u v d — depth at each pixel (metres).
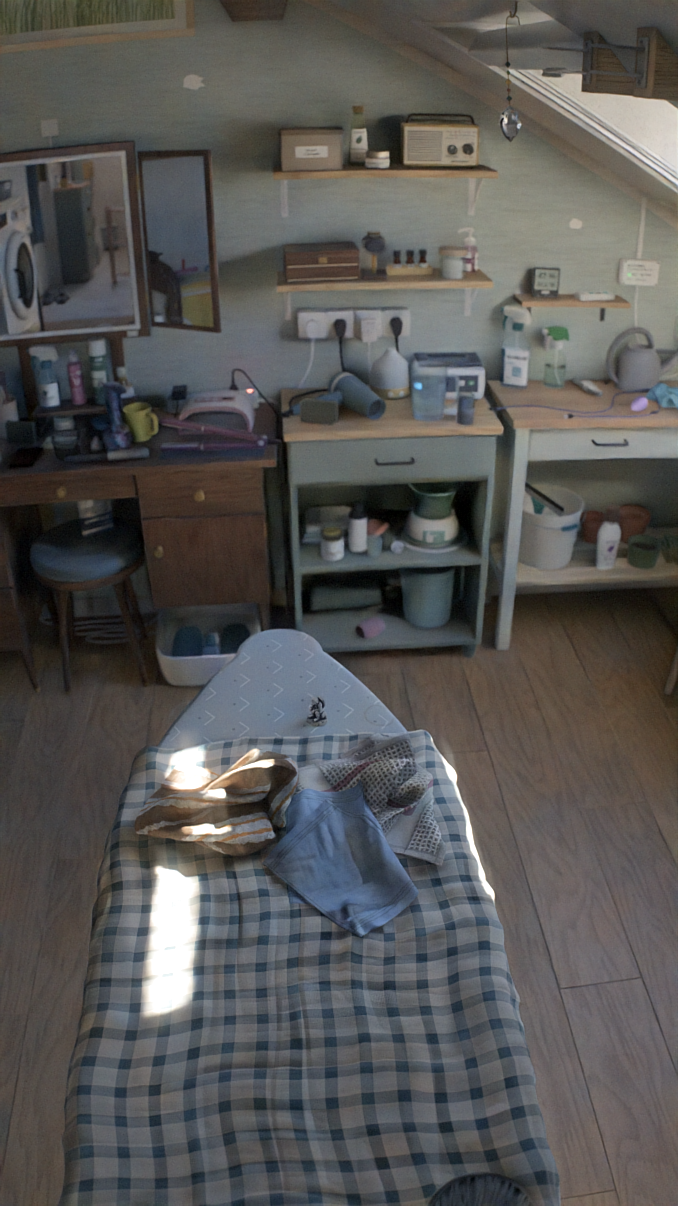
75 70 2.231
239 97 2.320
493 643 3.012
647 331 2.687
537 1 1.068
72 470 2.370
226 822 1.087
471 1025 0.881
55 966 1.933
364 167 2.356
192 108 2.324
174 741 1.272
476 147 2.317
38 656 2.961
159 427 2.618
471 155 2.329
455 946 0.966
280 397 2.812
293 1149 0.768
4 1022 1.797
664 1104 1.630
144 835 1.112
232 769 1.141
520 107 2.314
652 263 2.629
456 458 2.534
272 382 2.784
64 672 2.748
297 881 1.045
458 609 3.044
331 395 2.564
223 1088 0.821
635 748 2.557
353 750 1.244
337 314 2.641
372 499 2.989
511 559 2.798
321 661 1.433
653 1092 1.655
